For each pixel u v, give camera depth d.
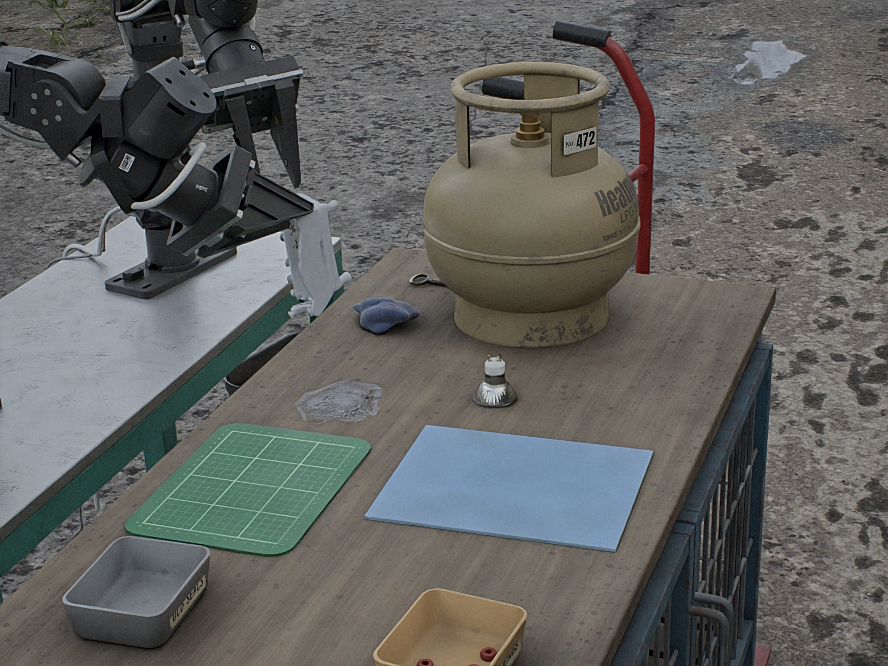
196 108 1.383
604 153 1.900
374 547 1.486
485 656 1.308
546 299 1.841
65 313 1.948
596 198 1.822
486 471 1.609
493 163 1.845
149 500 1.574
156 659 1.332
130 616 1.326
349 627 1.367
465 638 1.340
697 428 1.690
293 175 1.592
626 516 1.519
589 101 1.800
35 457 1.604
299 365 1.863
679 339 1.902
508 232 1.803
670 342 1.895
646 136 2.589
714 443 1.777
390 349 1.898
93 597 1.393
